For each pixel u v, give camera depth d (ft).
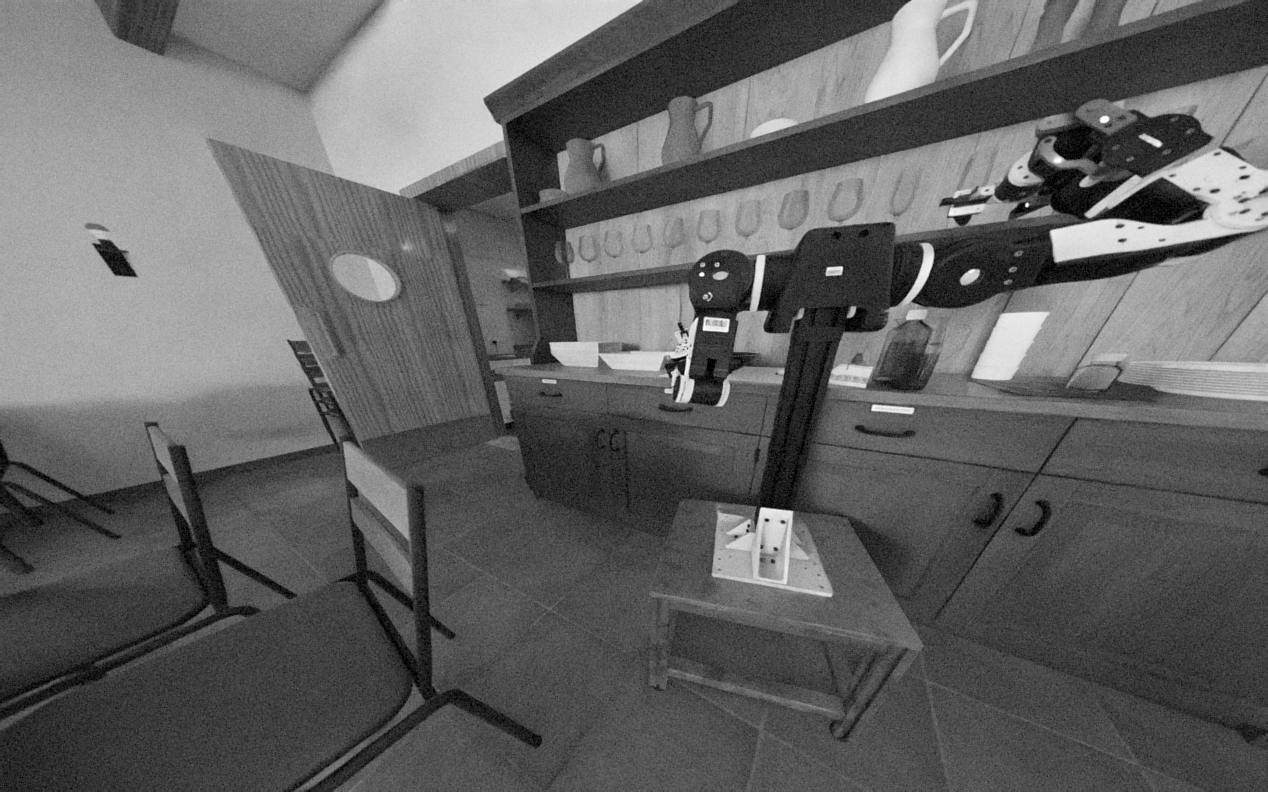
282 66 5.887
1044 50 1.873
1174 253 1.152
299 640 1.725
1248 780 2.049
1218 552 1.880
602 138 3.978
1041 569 2.352
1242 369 2.111
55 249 4.892
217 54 5.604
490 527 4.890
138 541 4.658
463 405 8.052
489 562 4.128
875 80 2.382
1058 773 2.093
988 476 2.270
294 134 6.516
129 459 5.860
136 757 1.249
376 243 5.907
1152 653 2.231
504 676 2.736
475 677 2.731
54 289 4.957
